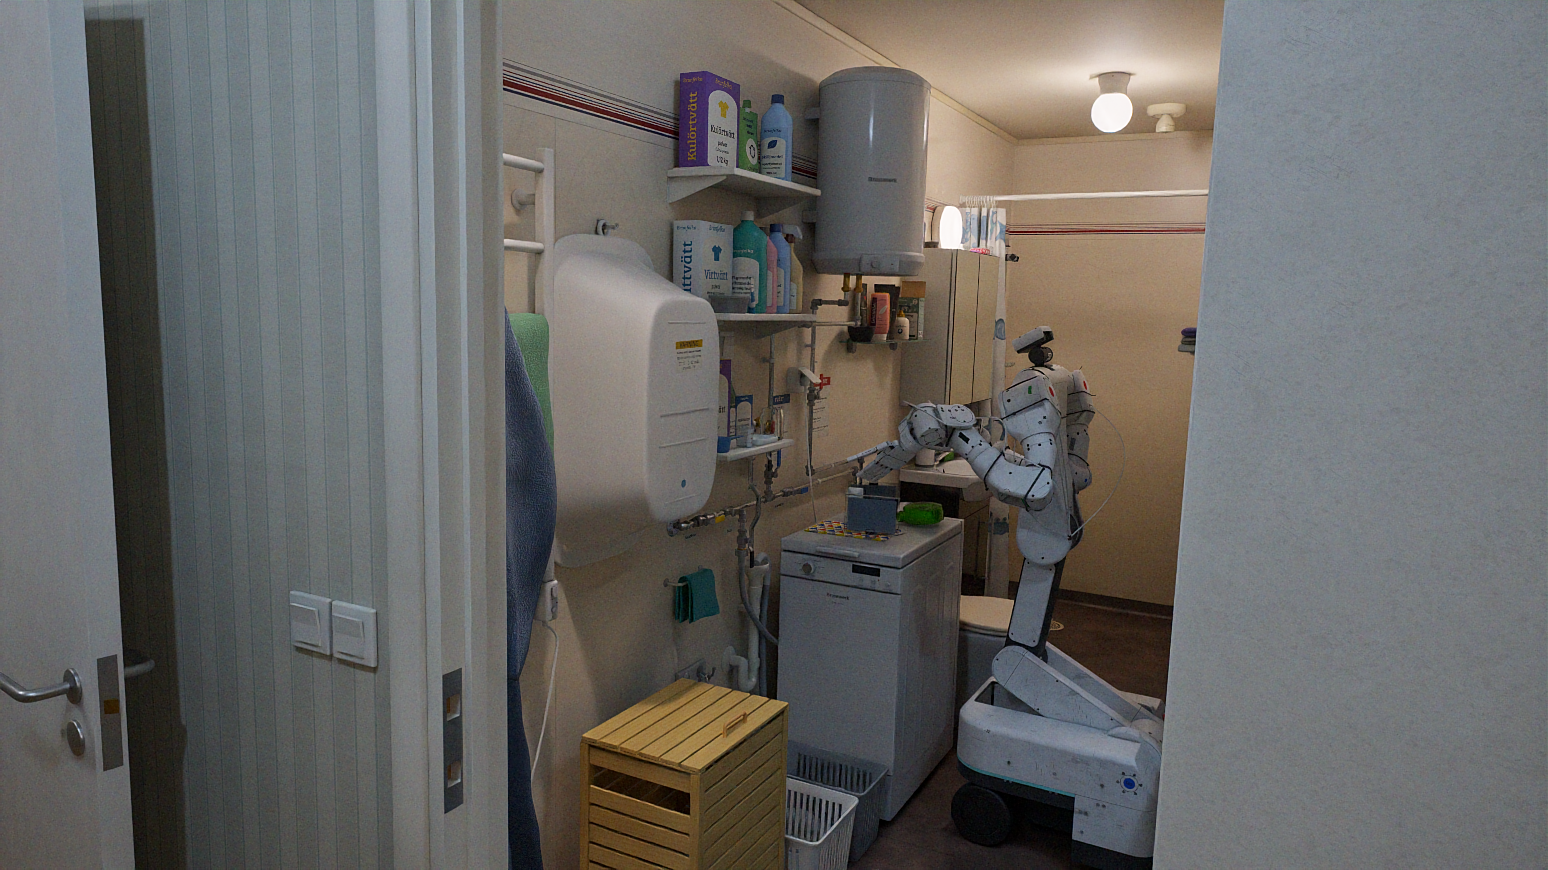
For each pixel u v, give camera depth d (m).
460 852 1.375
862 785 2.988
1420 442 0.690
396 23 1.218
